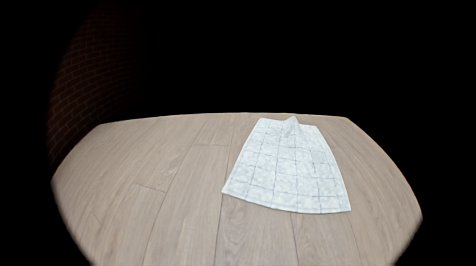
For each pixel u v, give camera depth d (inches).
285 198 6.57
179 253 3.57
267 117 17.20
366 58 30.68
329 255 2.92
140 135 13.61
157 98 70.39
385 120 27.26
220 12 71.69
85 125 17.31
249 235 4.89
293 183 7.50
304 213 5.63
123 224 3.71
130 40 31.79
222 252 4.02
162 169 8.72
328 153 9.81
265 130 13.72
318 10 46.65
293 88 141.61
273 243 4.38
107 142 11.84
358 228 3.47
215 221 5.57
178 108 102.99
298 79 123.79
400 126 18.06
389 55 14.82
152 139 12.71
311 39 78.37
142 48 43.83
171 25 63.82
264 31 128.87
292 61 132.06
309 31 76.67
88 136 13.80
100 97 24.30
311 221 5.08
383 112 28.11
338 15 34.63
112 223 3.25
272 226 5.25
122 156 9.53
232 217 5.83
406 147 14.27
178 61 91.80
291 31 113.46
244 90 180.62
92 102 20.04
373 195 4.88
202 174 8.59
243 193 7.09
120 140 12.44
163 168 8.83
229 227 5.29
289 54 137.19
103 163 7.89
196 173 8.64
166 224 4.90
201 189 7.43
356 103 47.04
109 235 2.31
